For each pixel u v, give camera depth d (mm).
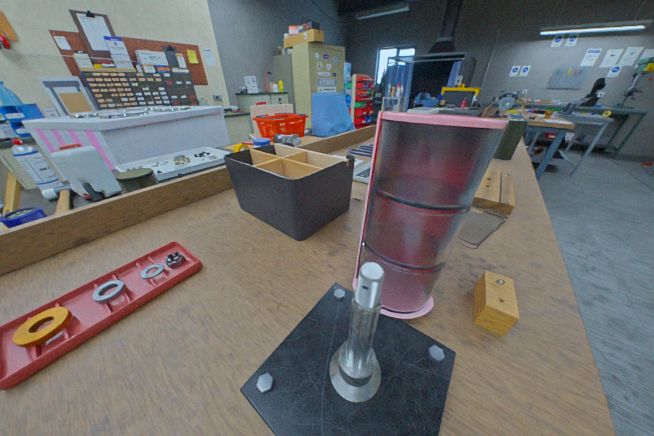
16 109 1713
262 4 4290
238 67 4349
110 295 245
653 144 4082
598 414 165
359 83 3227
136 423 163
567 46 4210
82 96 2123
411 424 155
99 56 2120
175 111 1542
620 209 2269
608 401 848
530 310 249
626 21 3423
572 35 4106
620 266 1521
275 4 4504
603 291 1331
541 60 4517
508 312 208
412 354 198
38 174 736
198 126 1647
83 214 346
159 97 2564
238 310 251
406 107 4963
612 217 2122
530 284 282
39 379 186
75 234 345
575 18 3989
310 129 1951
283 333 227
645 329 1108
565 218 2105
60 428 158
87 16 1987
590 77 4208
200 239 369
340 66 4188
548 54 4416
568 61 4292
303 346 204
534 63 4600
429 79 5870
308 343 207
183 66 2662
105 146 1115
